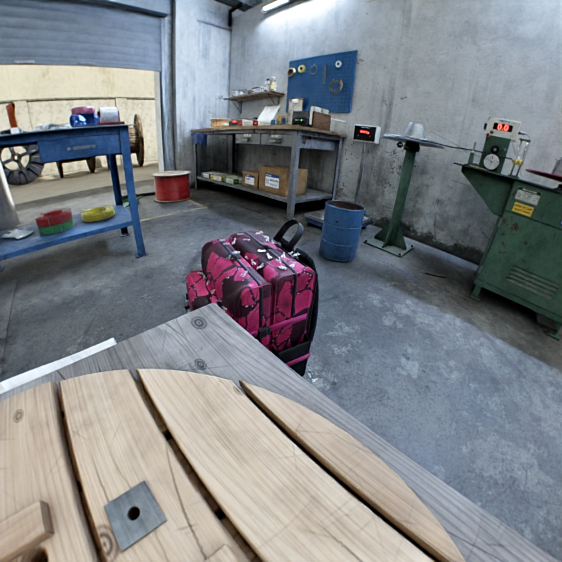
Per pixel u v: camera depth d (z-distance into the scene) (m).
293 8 2.086
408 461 0.234
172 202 2.750
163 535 0.141
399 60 1.666
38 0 1.352
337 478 0.207
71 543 0.120
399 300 1.281
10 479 0.143
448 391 0.771
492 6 1.061
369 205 2.404
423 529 0.150
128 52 2.128
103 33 1.866
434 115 1.667
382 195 2.266
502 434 0.605
